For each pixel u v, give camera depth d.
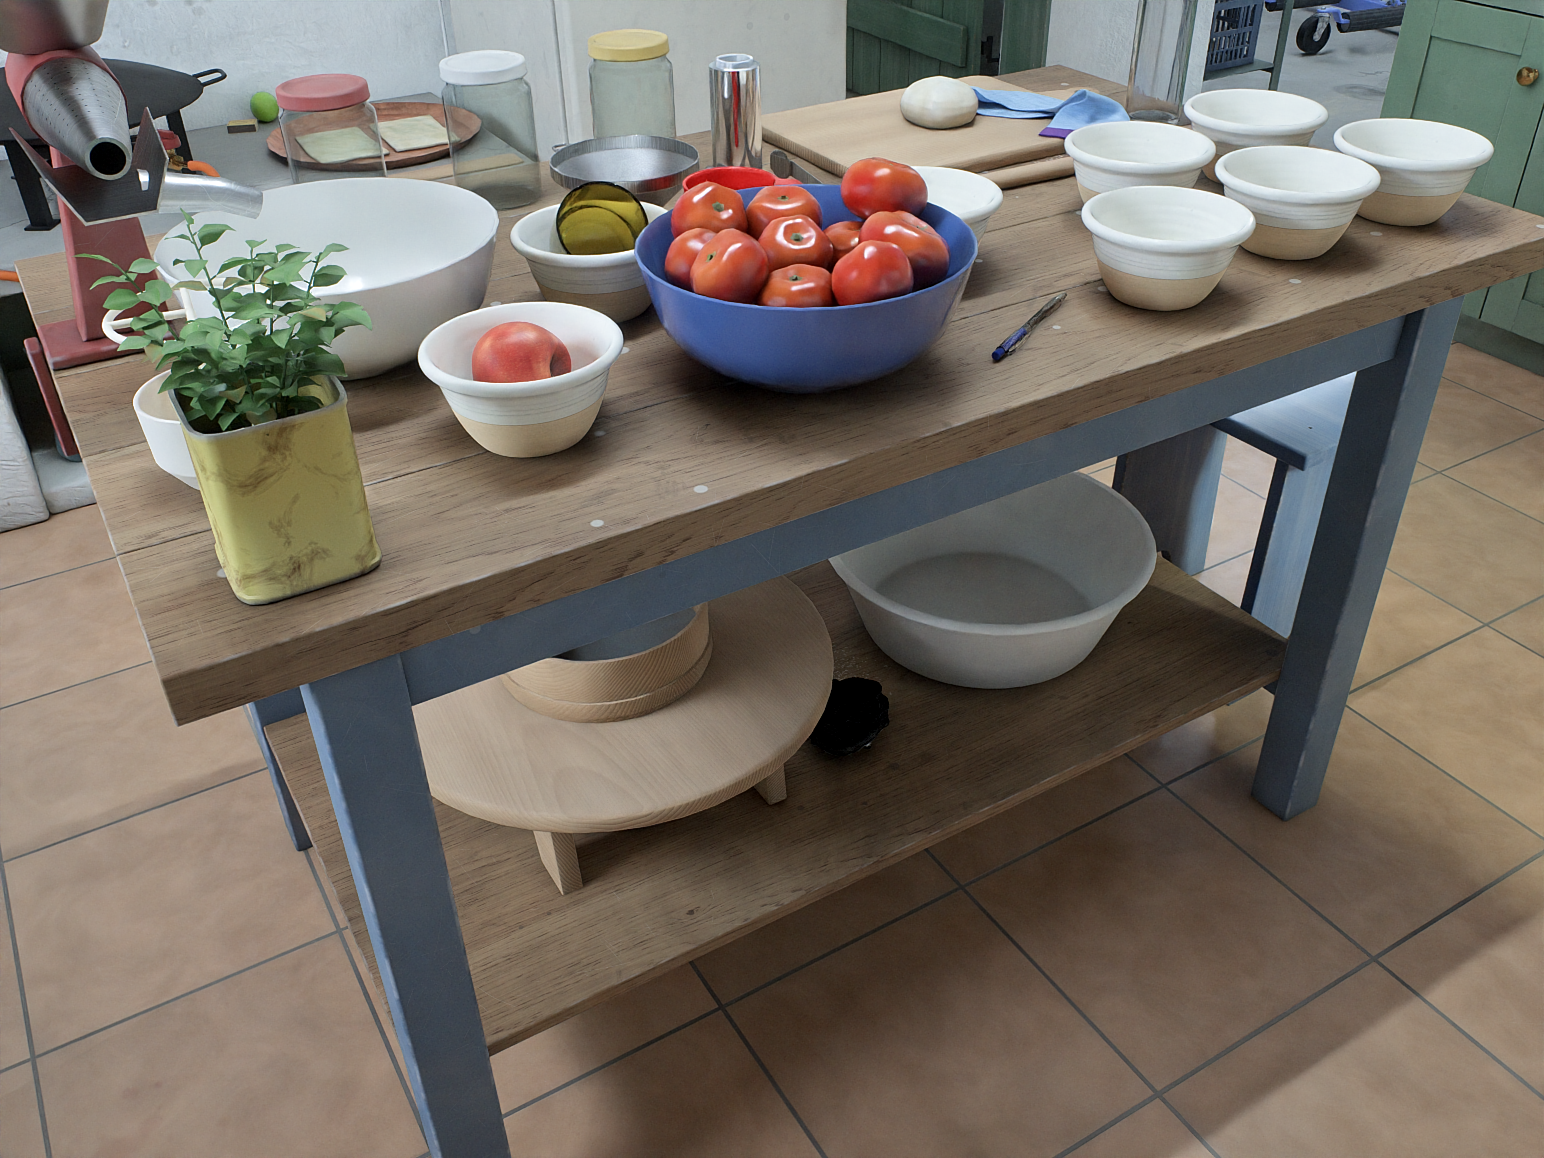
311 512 0.794
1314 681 1.575
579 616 0.961
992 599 1.737
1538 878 1.611
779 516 0.935
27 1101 1.393
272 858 1.670
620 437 0.974
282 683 0.792
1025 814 1.712
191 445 0.767
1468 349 2.810
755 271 0.938
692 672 1.351
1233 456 2.456
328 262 1.162
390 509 0.897
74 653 2.022
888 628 1.573
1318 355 1.275
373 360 1.003
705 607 1.362
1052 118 1.555
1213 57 4.148
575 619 0.960
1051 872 1.631
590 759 1.280
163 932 1.575
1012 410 1.006
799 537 1.036
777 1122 1.360
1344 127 1.324
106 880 1.644
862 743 1.492
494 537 0.866
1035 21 3.676
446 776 1.264
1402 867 1.629
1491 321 2.707
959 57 3.892
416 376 1.062
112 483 0.931
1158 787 1.749
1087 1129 1.348
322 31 2.719
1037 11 3.658
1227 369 1.117
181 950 1.553
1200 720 1.856
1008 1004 1.473
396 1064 1.423
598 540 0.863
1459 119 2.644
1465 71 2.604
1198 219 1.178
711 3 2.407
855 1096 1.383
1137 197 1.187
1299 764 1.638
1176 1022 1.451
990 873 1.631
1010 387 1.030
